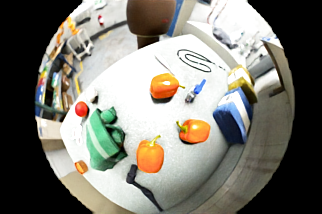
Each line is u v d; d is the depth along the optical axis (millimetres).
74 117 164
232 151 220
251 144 160
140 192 145
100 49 1253
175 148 217
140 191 147
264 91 208
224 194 79
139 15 249
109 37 1419
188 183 183
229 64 419
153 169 129
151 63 282
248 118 211
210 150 234
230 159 196
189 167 205
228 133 231
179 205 126
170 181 180
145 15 253
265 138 100
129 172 154
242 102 222
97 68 1121
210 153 229
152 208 113
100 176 130
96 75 1084
